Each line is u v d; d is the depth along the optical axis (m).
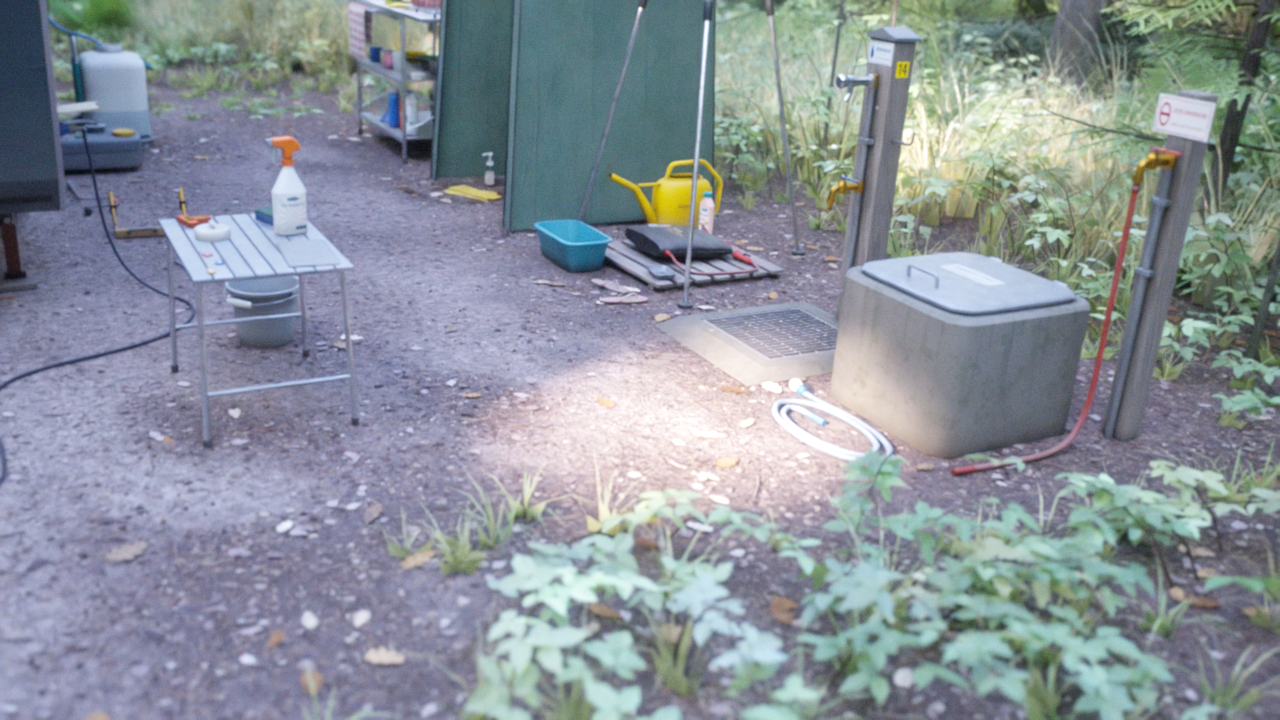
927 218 5.763
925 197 5.292
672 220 5.182
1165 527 2.655
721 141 6.850
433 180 5.984
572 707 2.084
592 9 5.013
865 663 2.156
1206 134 3.045
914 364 3.247
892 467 2.687
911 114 6.586
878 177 3.912
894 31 3.778
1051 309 3.237
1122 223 5.116
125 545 2.557
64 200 3.797
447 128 5.915
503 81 5.937
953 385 3.165
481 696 1.874
